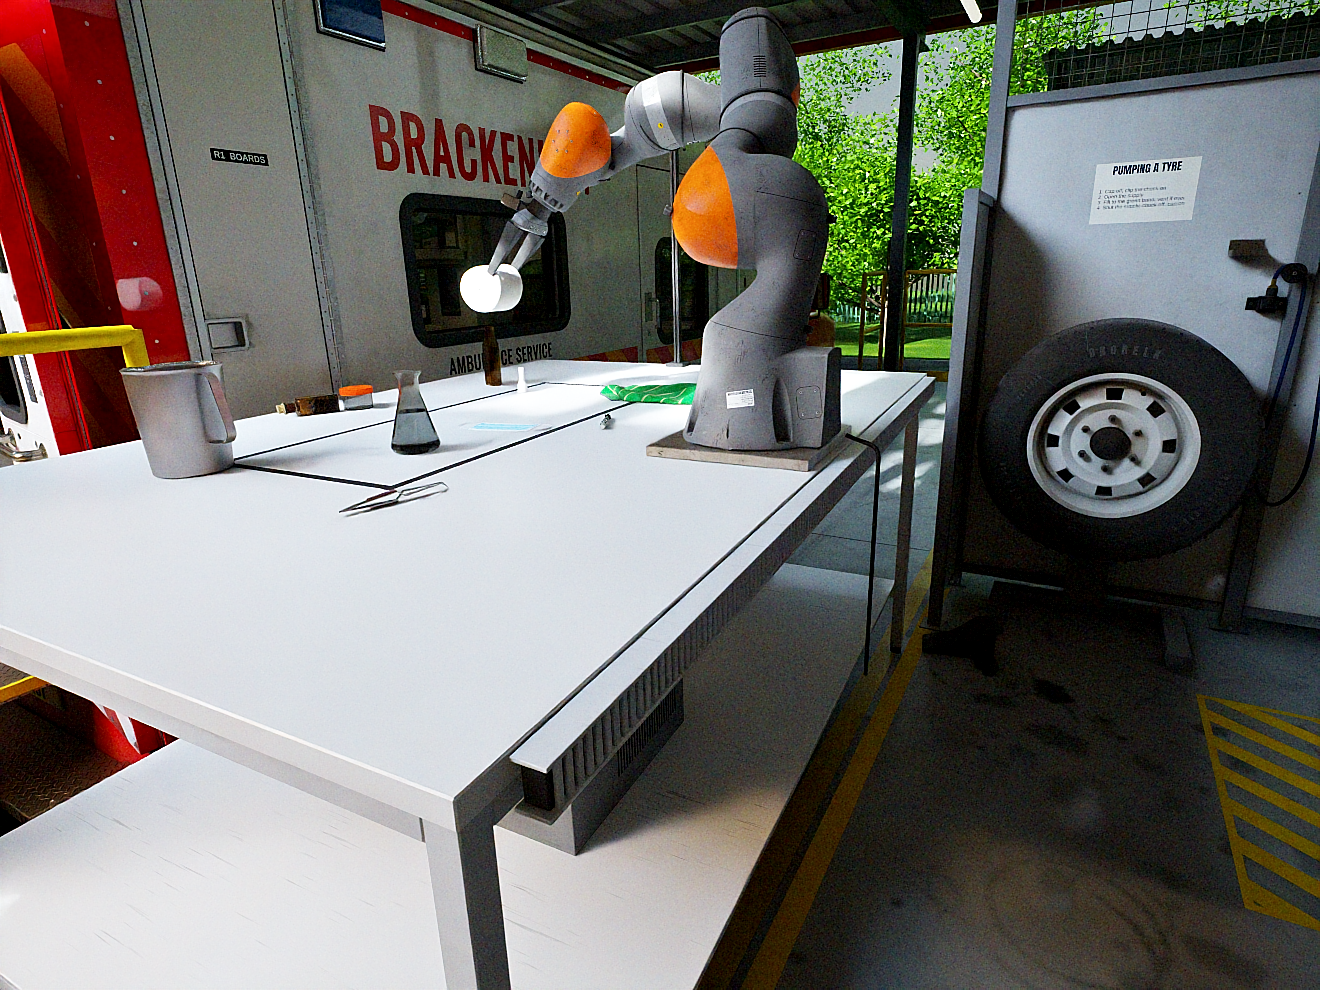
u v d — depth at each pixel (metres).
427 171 2.386
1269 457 2.188
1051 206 2.311
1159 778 1.697
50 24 1.522
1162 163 2.150
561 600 0.700
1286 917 1.334
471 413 1.649
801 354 1.158
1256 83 2.008
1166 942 1.293
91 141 1.591
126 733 1.923
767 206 1.091
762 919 1.361
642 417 1.550
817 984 1.235
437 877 0.485
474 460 1.234
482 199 2.605
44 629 0.671
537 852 1.230
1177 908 1.359
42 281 1.576
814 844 1.533
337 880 1.185
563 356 3.129
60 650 0.635
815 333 6.773
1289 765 1.728
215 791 1.400
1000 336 2.478
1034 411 2.208
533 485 1.080
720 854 1.215
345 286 2.175
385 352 2.328
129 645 0.637
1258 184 2.060
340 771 0.486
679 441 1.246
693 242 1.147
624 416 1.566
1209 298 2.179
